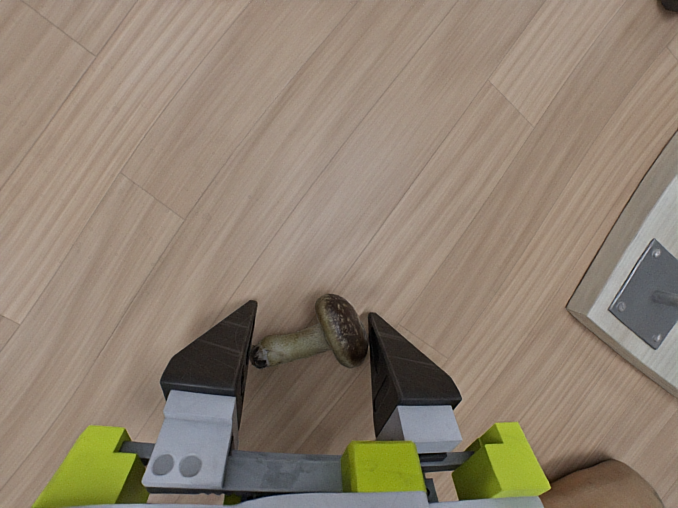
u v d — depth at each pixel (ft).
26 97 0.433
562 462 0.696
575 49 0.562
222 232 0.507
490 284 0.595
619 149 0.607
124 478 0.280
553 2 0.543
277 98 0.493
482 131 0.553
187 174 0.487
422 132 0.537
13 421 0.490
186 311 0.514
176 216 0.492
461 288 0.586
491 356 0.618
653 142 0.619
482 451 0.336
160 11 0.446
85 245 0.474
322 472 0.306
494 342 0.614
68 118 0.445
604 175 0.609
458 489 0.365
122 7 0.437
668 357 0.627
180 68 0.462
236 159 0.496
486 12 0.526
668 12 0.582
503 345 0.619
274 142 0.502
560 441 0.685
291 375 0.556
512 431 0.354
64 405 0.500
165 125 0.471
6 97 0.430
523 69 0.551
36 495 0.512
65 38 0.431
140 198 0.479
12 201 0.448
